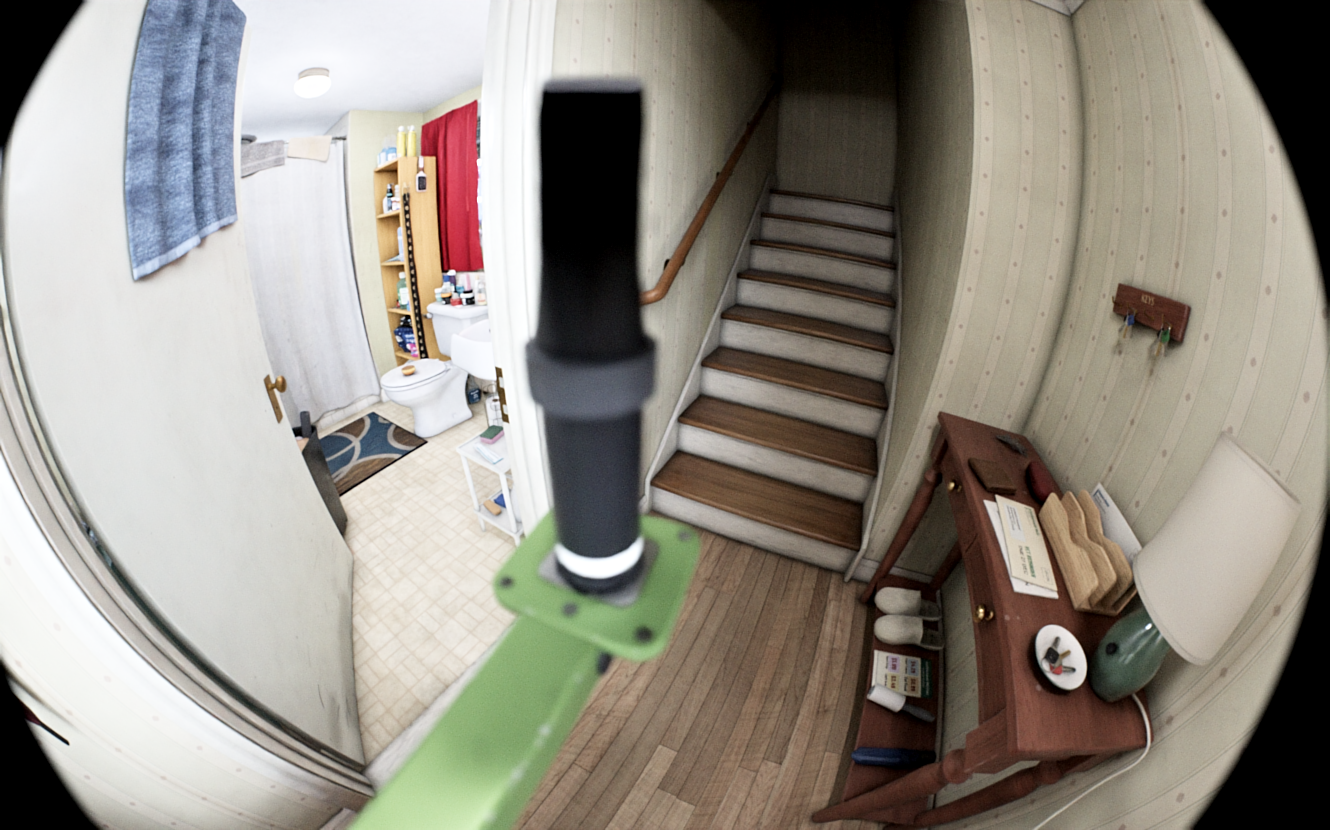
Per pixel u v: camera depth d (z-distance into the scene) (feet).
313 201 5.395
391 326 7.981
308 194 5.220
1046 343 2.291
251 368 2.396
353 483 5.526
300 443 3.862
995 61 1.477
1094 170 1.278
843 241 6.892
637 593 0.381
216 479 1.604
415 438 6.959
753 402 5.908
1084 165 1.400
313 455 3.964
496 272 2.430
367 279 7.137
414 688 2.810
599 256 0.233
